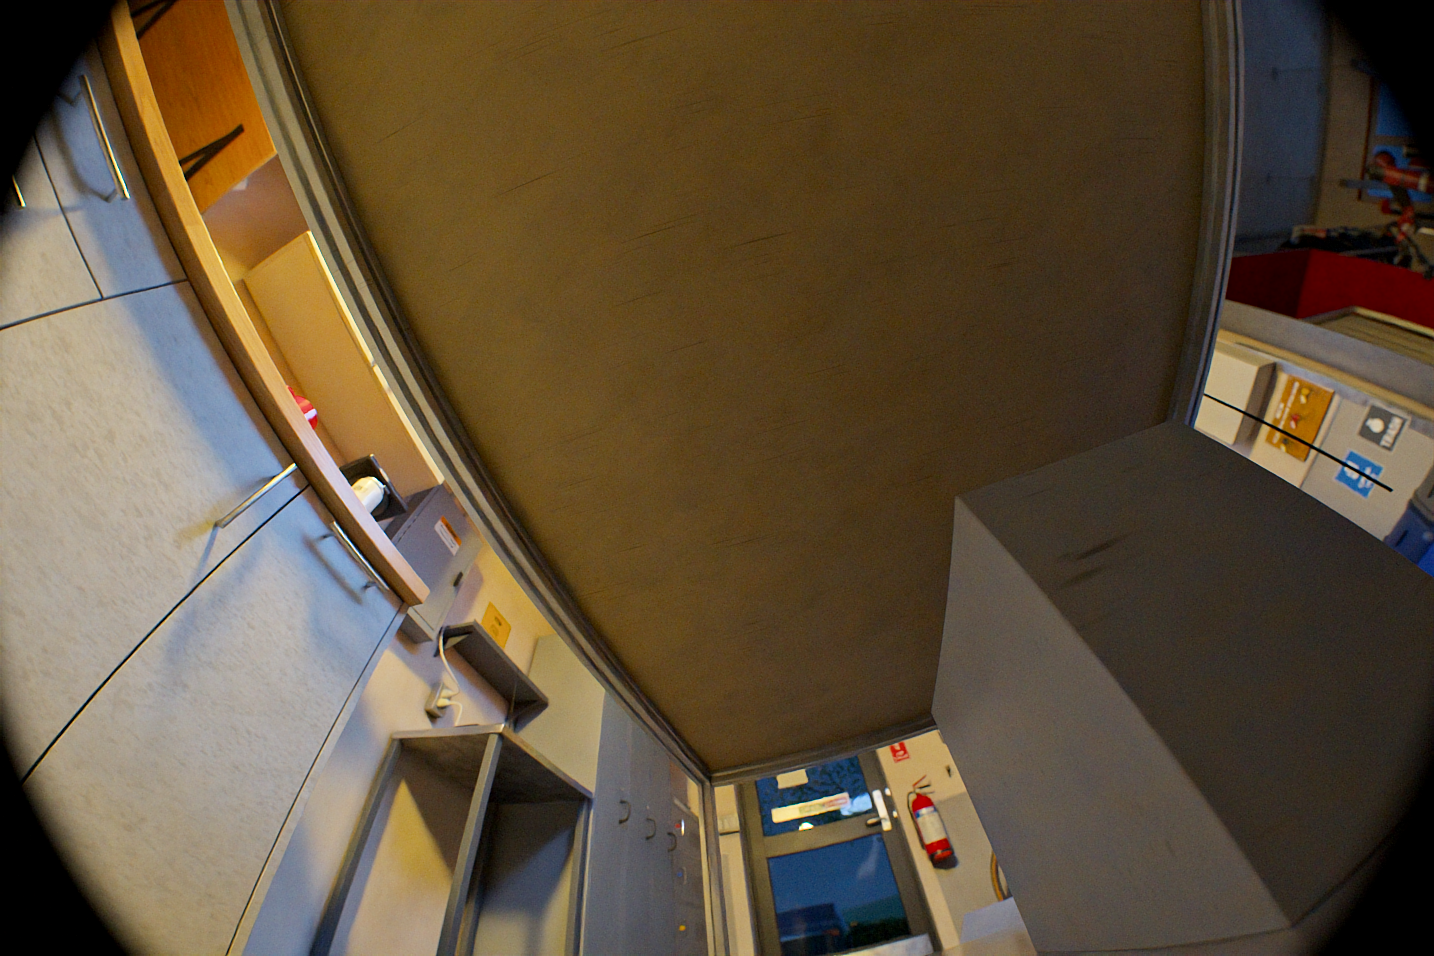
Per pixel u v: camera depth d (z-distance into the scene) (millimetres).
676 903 1619
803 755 1099
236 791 327
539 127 365
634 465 586
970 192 434
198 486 401
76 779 163
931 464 635
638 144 387
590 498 606
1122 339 549
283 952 472
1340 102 1860
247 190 872
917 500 668
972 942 576
